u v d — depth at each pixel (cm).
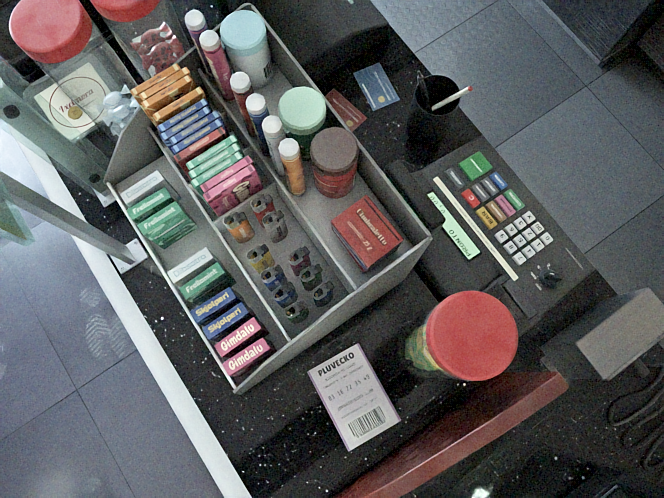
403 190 64.5
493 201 80.9
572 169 187.7
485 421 51.0
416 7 205.8
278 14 87.4
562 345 72.8
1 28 70.4
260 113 48.3
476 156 83.1
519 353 80.9
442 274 73.1
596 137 190.8
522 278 76.6
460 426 55.7
